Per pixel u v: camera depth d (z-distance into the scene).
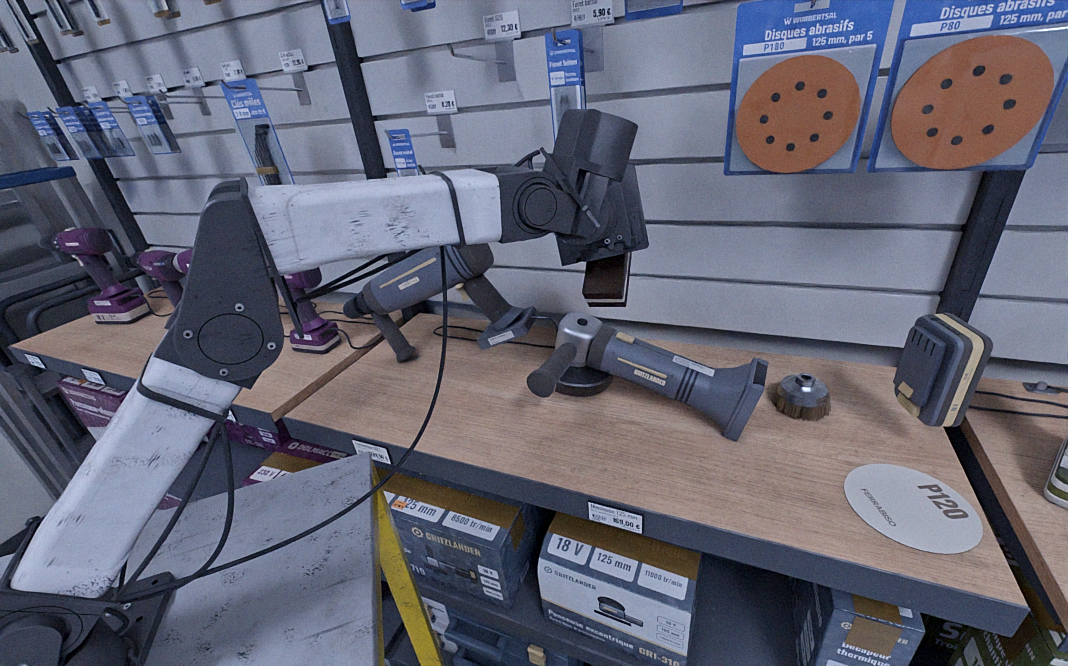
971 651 0.600
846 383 0.729
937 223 0.645
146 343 1.124
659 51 0.679
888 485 0.554
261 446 1.315
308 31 0.887
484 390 0.811
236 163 1.130
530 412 0.745
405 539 0.877
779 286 0.771
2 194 1.551
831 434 0.637
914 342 0.557
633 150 0.757
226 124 1.083
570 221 0.419
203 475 1.251
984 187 0.595
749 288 0.788
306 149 1.024
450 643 1.136
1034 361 0.708
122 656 0.402
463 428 0.727
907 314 0.712
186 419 0.337
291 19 0.889
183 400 0.329
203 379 0.326
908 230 0.663
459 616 1.046
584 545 0.756
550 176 0.400
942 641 0.717
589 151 0.427
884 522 0.512
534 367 0.859
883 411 0.666
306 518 0.548
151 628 0.439
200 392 0.329
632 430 0.684
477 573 0.831
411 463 0.710
